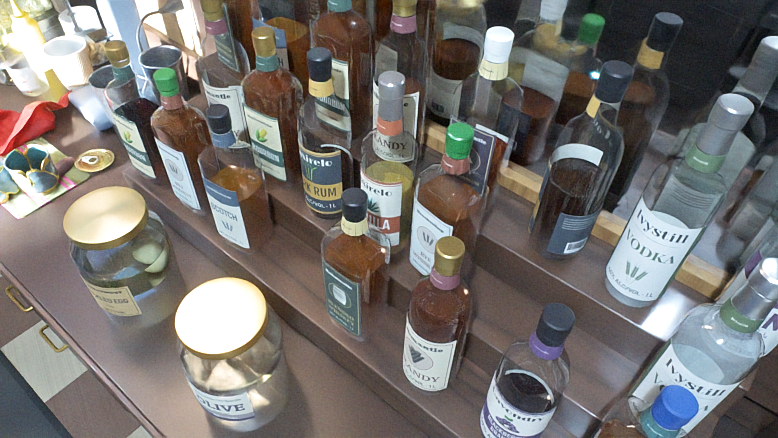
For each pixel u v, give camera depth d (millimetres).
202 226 1073
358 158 985
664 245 682
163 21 1455
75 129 1374
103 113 1360
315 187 923
